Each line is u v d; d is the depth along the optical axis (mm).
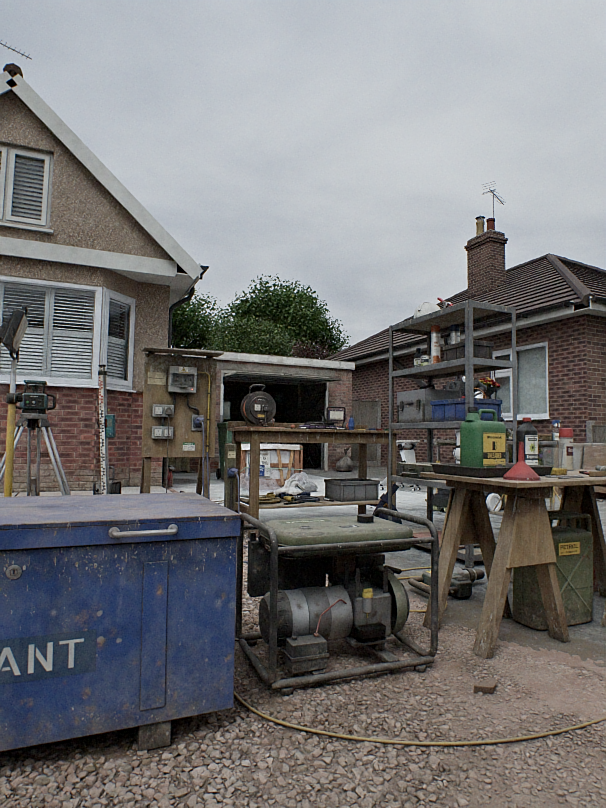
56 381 6484
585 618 2203
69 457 6516
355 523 1895
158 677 1277
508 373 10267
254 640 1946
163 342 7486
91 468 6605
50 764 1212
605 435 8206
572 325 8946
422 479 3658
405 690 1612
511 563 1885
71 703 1198
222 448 9140
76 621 1212
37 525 1180
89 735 1328
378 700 1553
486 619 1889
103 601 1239
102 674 1229
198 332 32270
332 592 1809
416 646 1856
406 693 1586
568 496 2537
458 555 3252
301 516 5152
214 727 1387
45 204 6521
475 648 1888
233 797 1111
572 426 8872
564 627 2000
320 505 4232
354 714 1467
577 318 8862
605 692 1590
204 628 1334
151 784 1149
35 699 1168
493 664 1794
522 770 1217
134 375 7299
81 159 6547
